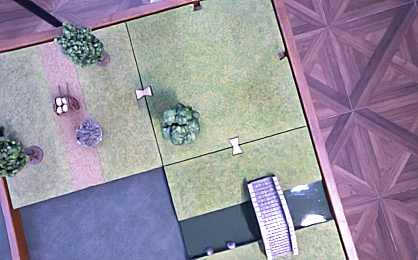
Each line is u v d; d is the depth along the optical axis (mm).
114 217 467
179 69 457
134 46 459
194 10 476
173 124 377
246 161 451
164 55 458
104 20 458
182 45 459
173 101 455
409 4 1258
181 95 456
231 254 445
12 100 454
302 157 452
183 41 459
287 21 459
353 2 1258
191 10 462
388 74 1245
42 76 456
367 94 1241
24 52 457
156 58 458
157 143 457
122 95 455
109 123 453
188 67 458
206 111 455
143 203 468
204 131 453
